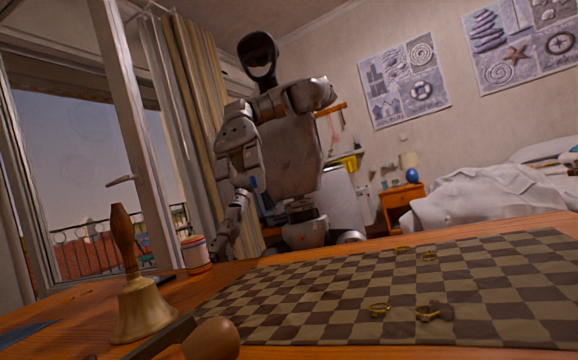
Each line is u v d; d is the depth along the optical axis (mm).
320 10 3333
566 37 2597
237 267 560
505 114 2845
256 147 493
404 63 3161
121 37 1116
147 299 352
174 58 2385
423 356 181
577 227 316
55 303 684
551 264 250
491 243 331
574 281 218
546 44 2655
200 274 584
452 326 201
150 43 2338
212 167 2394
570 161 1826
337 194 2500
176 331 272
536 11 2662
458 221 1386
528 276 241
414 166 3056
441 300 238
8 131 1471
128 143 1090
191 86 2401
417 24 3086
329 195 2498
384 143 3360
